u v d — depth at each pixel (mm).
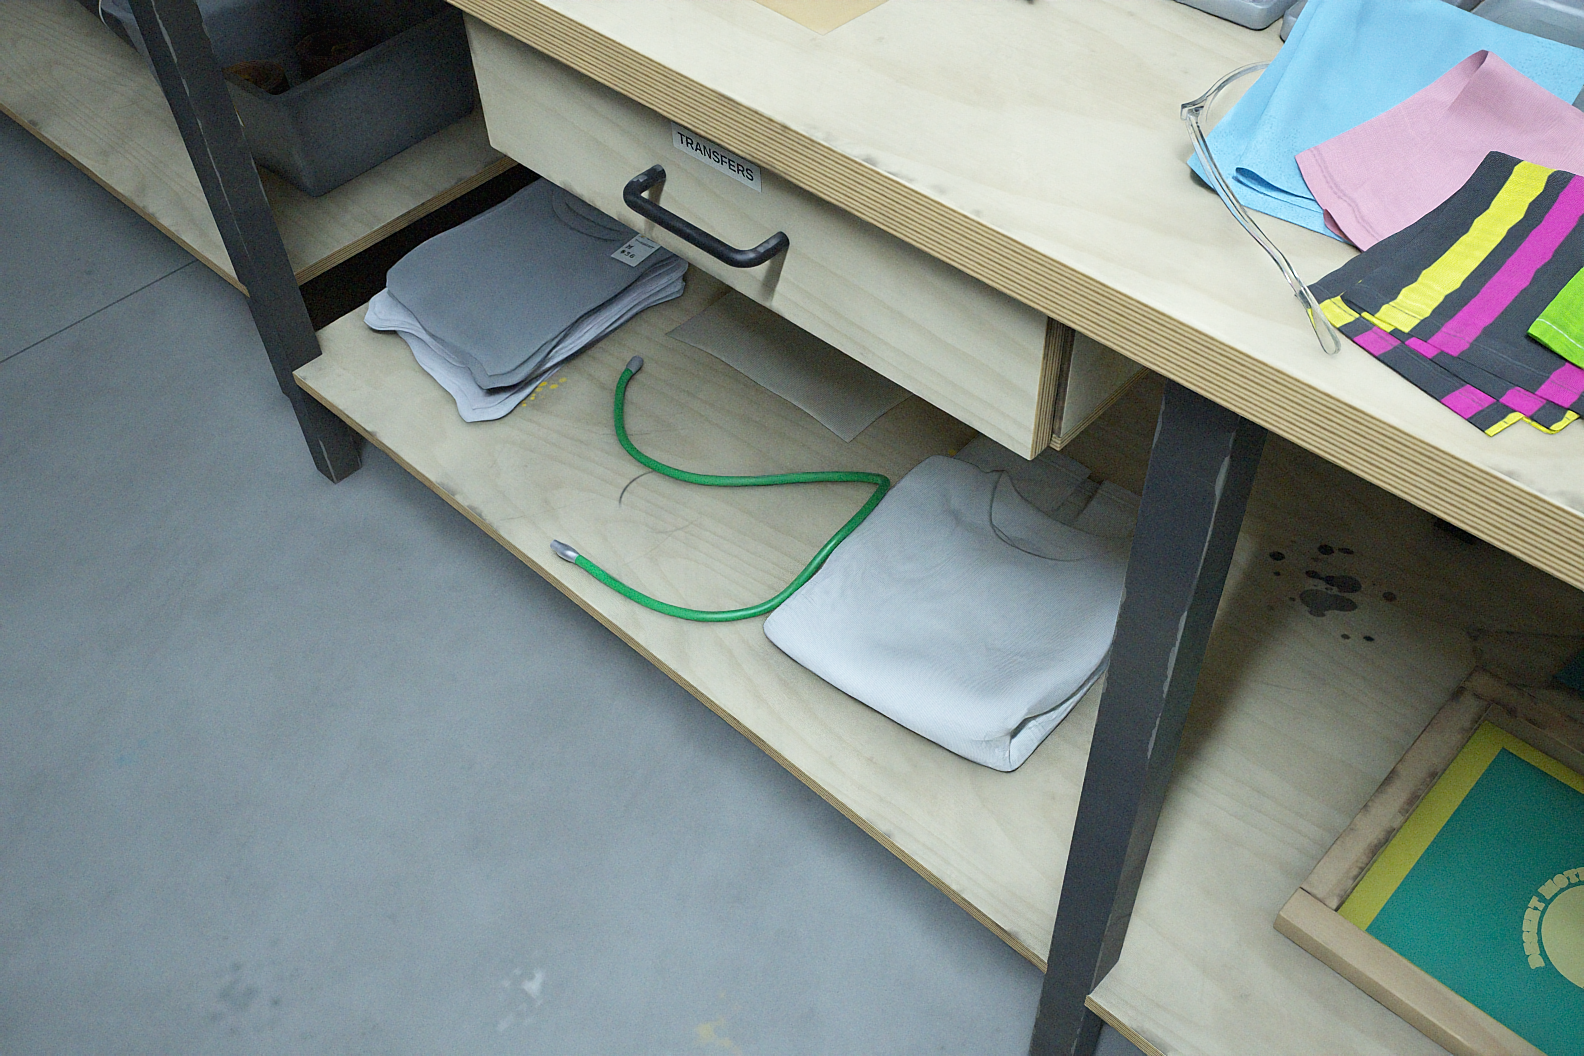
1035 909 1162
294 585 1660
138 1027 1315
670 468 1494
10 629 1632
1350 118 665
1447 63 657
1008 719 1210
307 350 1633
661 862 1406
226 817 1458
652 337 1651
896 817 1223
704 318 1669
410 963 1346
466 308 1621
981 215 663
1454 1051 1069
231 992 1334
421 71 1864
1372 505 1439
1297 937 1127
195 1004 1328
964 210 667
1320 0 656
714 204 846
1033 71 742
